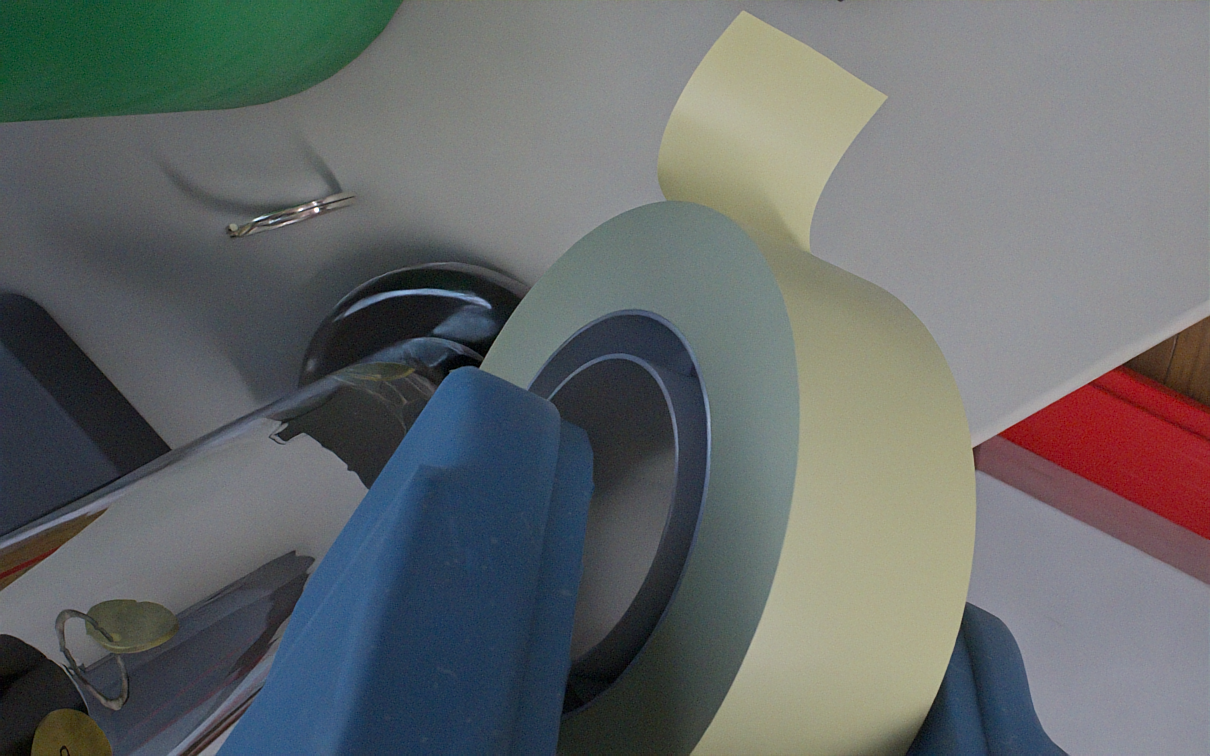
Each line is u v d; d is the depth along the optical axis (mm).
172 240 360
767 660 96
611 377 125
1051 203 317
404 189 345
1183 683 941
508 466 96
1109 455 1018
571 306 129
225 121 350
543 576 91
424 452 102
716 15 321
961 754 103
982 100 314
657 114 329
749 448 102
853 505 100
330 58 324
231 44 281
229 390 367
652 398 129
